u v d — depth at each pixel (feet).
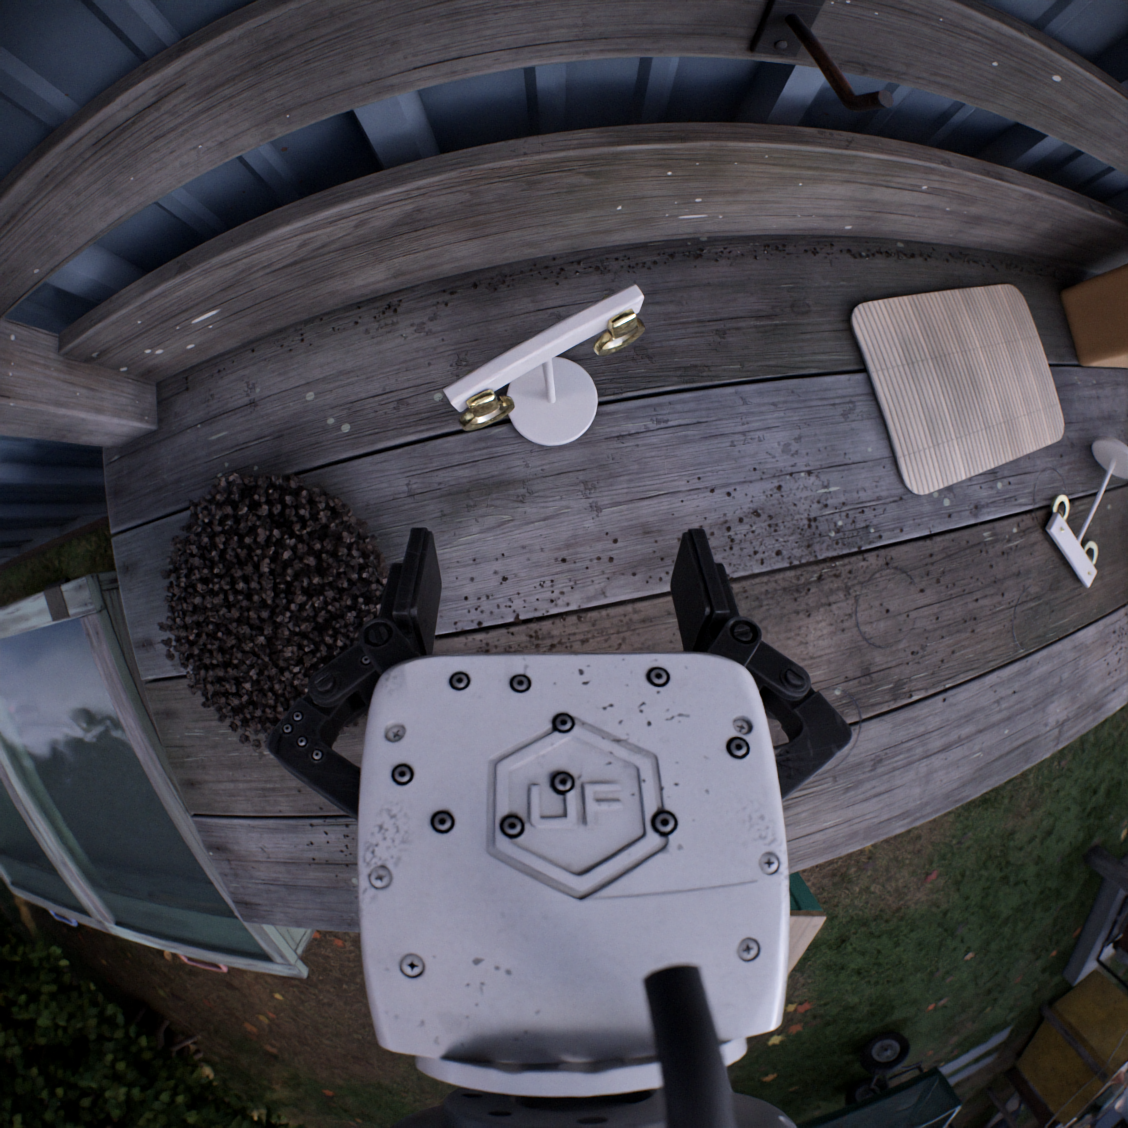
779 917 0.292
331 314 1.312
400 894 0.295
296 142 0.895
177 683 1.402
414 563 0.551
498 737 0.379
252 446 1.342
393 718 0.388
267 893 1.467
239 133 0.531
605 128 0.835
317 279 1.109
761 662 0.512
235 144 0.552
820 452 1.344
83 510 3.328
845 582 1.375
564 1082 0.191
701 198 1.069
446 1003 0.246
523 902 0.294
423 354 1.324
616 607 1.382
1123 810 4.619
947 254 1.284
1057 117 0.482
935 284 1.296
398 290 1.308
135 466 1.343
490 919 0.285
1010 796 4.568
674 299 1.312
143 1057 2.511
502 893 0.298
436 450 1.345
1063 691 1.412
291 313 1.240
